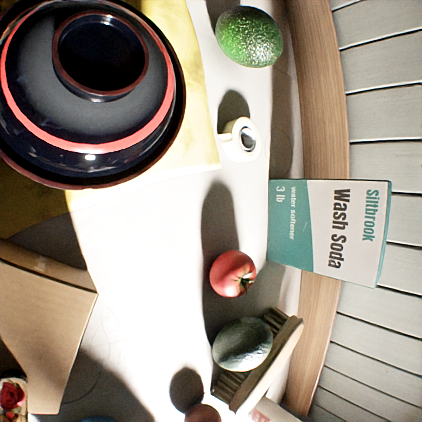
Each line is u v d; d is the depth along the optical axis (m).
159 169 0.198
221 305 0.279
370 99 0.277
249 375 0.275
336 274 0.246
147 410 0.214
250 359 0.218
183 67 0.197
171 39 0.181
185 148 0.214
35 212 0.131
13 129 0.069
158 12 0.165
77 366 0.158
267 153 0.308
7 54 0.056
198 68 0.209
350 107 0.306
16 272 0.095
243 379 0.283
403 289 0.286
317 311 0.414
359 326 0.357
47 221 0.139
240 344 0.222
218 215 0.257
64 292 0.115
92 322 0.168
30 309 0.100
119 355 0.187
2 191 0.113
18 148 0.076
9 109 0.064
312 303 0.422
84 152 0.089
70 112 0.077
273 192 0.310
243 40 0.178
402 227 0.280
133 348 0.198
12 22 0.055
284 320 0.344
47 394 0.104
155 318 0.213
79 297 0.122
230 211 0.269
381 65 0.245
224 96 0.241
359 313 0.356
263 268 0.334
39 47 0.061
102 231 0.170
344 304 0.381
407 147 0.252
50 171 0.090
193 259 0.239
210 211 0.248
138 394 0.204
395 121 0.256
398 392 0.286
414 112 0.230
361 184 0.211
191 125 0.214
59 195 0.142
